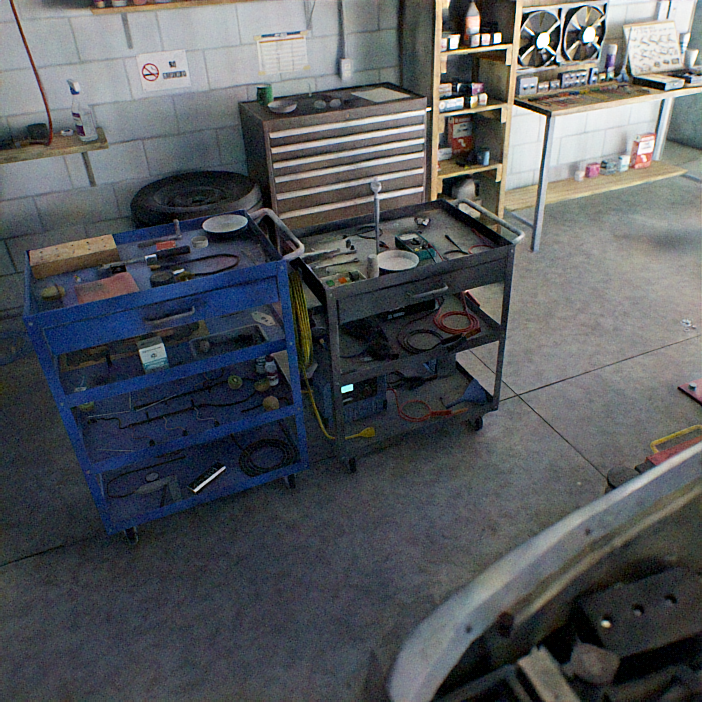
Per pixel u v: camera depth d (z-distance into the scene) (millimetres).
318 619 1965
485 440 2607
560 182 4545
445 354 2298
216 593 2057
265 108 3363
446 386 2710
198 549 2207
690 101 5538
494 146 3999
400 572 2095
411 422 2524
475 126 4136
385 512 2311
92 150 3036
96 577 2127
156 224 3090
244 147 3651
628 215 4472
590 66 4158
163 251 1977
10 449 2680
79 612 2020
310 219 3480
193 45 3281
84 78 3160
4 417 2862
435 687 1016
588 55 4047
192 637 1932
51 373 1747
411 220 2476
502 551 2148
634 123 4728
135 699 1783
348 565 2126
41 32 2996
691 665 1155
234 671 1838
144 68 3242
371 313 2064
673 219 4383
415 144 3508
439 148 4011
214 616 1988
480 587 1107
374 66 3719
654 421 2662
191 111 3439
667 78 3885
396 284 2050
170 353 2033
